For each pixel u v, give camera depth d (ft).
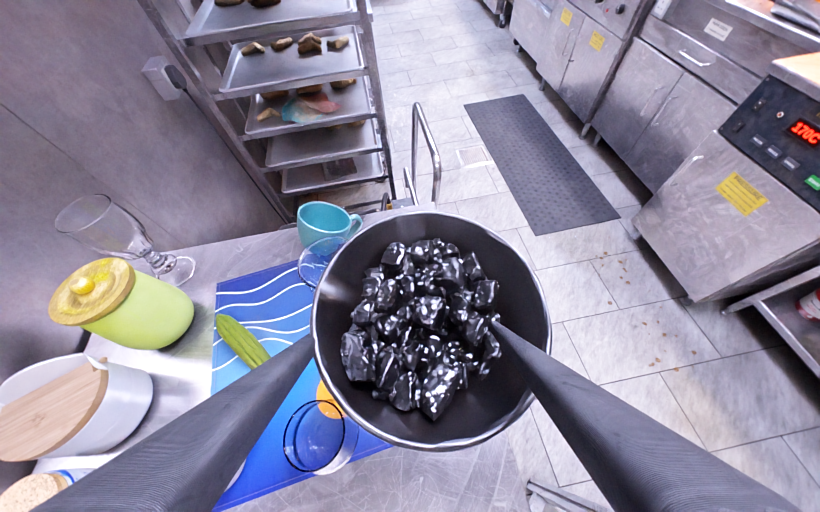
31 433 1.199
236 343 1.547
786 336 3.750
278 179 5.540
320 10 3.202
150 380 1.561
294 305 1.780
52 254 1.688
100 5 2.342
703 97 4.120
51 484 1.123
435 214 0.585
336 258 0.528
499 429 0.423
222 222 3.440
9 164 1.573
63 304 1.328
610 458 0.220
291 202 6.026
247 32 2.929
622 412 0.259
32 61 1.779
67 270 1.748
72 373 1.320
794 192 2.963
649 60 4.787
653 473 0.195
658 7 4.421
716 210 3.681
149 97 2.675
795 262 3.338
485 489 1.251
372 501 1.256
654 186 5.136
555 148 6.740
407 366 0.494
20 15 1.763
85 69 2.110
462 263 0.602
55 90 1.878
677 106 4.492
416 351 0.495
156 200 2.523
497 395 0.483
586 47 5.888
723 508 0.166
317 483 1.302
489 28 10.433
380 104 3.718
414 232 0.603
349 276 0.562
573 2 6.007
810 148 2.771
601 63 5.597
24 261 1.556
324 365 0.451
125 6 2.601
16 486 1.128
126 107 2.401
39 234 1.645
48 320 1.610
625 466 0.208
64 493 0.182
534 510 3.073
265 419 0.299
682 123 4.467
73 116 1.960
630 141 5.444
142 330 1.474
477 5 11.635
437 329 0.537
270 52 3.977
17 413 1.244
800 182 2.882
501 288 0.588
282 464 1.347
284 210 4.929
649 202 4.604
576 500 2.365
